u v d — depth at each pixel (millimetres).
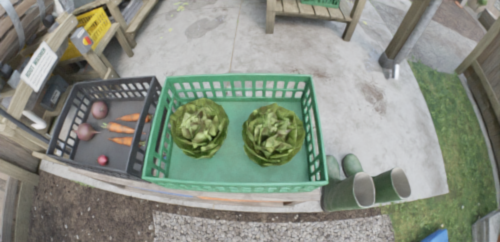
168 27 1514
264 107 458
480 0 2240
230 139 531
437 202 810
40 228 729
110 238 775
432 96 1165
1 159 557
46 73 556
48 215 784
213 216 861
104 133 544
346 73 1236
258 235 819
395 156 963
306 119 527
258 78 485
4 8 260
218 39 1398
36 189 848
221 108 464
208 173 489
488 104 962
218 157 508
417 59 1353
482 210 710
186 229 828
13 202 622
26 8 383
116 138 518
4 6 255
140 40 1458
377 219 816
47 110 885
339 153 986
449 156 931
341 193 645
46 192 855
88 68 1355
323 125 1062
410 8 835
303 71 1238
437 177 879
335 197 700
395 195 541
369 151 984
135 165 497
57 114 894
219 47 1355
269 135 441
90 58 875
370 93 1162
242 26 1467
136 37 1486
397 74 1139
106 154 511
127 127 532
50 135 1057
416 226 768
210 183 357
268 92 1164
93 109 517
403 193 569
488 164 852
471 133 1004
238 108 574
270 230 828
